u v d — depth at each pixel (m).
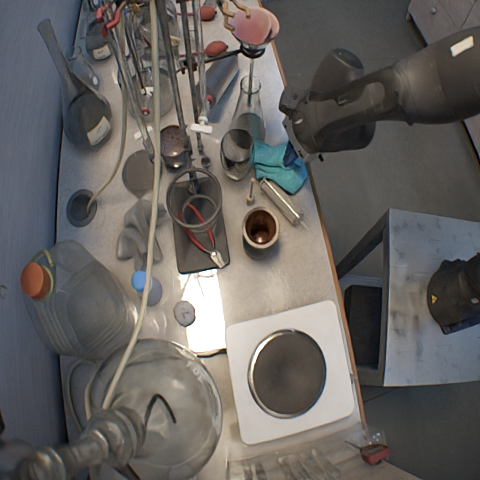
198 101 0.919
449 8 1.835
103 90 1.027
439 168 1.851
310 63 2.155
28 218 0.732
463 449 1.174
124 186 0.892
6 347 0.527
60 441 0.618
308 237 0.840
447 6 1.850
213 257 0.795
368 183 1.807
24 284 0.445
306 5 2.408
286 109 0.737
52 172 0.916
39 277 0.452
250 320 0.700
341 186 1.798
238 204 0.875
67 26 1.120
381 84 0.459
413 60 0.434
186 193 0.872
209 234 0.817
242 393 0.635
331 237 1.682
